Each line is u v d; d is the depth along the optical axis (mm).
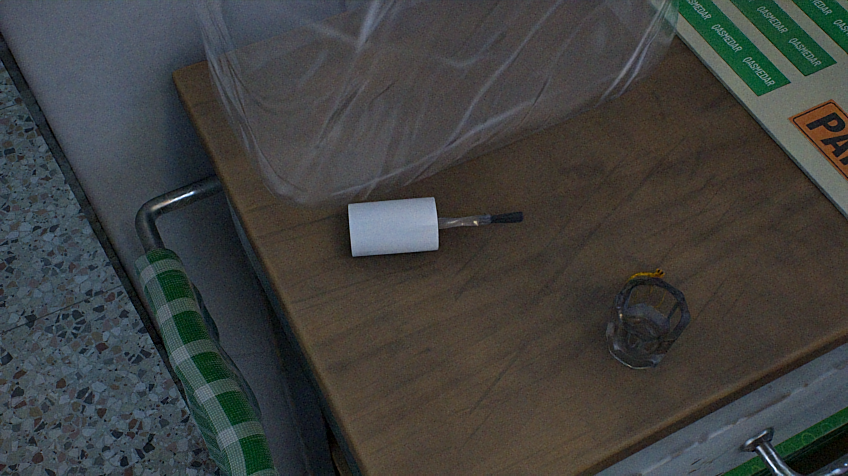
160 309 527
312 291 432
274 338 741
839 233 453
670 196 464
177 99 543
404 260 442
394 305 428
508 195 463
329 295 431
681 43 522
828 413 564
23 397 1210
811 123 487
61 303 1286
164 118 550
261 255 444
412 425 396
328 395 406
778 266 442
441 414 399
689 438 440
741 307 430
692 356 416
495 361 413
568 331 422
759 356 416
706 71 511
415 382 407
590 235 451
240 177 467
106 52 493
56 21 464
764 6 534
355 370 410
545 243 448
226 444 482
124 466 1161
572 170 472
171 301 525
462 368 411
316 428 928
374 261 441
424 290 433
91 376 1227
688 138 485
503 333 421
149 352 1247
